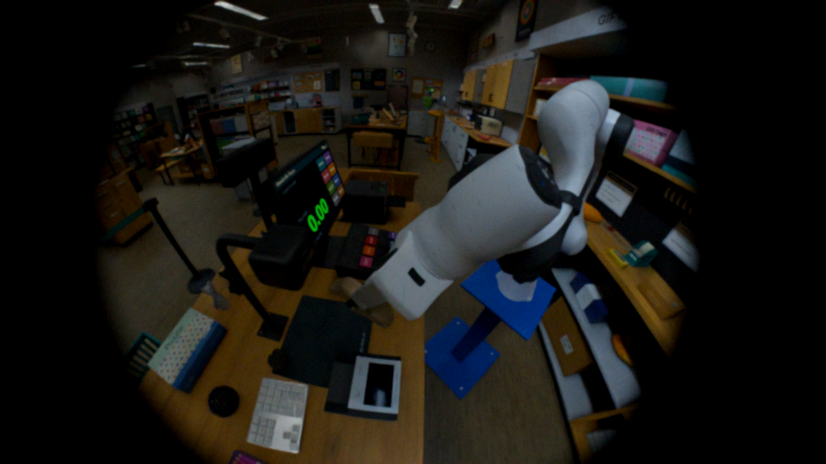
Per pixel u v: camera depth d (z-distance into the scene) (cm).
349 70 543.8
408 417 33.7
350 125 294.2
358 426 31.6
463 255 18.7
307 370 40.2
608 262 76.5
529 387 100.3
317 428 30.1
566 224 23.3
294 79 557.2
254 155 43.0
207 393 30.0
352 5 319.4
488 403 95.7
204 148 298.0
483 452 72.4
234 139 300.1
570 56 119.5
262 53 496.7
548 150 29.4
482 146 269.0
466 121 436.0
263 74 539.6
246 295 37.1
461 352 113.2
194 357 32.3
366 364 36.8
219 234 207.9
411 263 20.6
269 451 24.4
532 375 106.8
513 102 225.7
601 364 67.3
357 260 65.0
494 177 15.2
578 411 73.7
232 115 276.3
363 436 30.0
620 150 27.6
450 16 352.3
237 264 64.4
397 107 610.5
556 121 25.3
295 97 597.1
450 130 449.2
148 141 393.9
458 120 432.4
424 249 20.5
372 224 89.1
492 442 76.3
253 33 397.5
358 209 86.6
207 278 151.7
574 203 23.5
